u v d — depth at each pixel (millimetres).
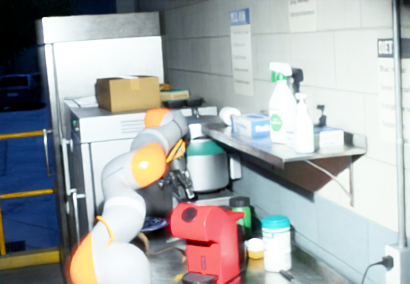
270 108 2456
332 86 2438
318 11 2486
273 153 2254
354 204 2363
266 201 3239
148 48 4990
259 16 3083
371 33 2133
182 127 2770
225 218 2645
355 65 2256
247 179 3485
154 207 3745
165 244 3212
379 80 2112
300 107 2215
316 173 2649
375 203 2218
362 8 2172
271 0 2922
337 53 2374
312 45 2566
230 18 3488
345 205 2431
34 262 6014
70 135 4462
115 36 4921
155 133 2640
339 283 2498
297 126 2216
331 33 2403
